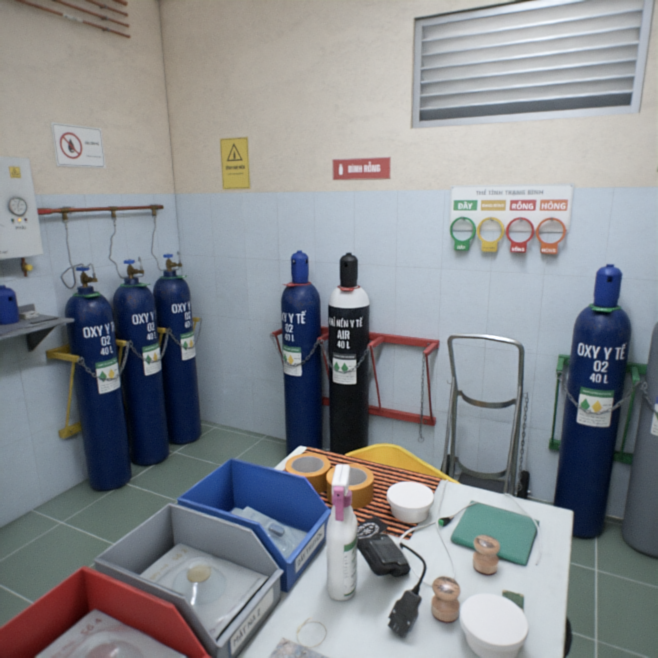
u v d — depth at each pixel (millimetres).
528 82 2368
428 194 2608
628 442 2451
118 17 2834
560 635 812
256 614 818
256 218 3111
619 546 2346
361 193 2769
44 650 727
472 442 2812
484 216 2503
